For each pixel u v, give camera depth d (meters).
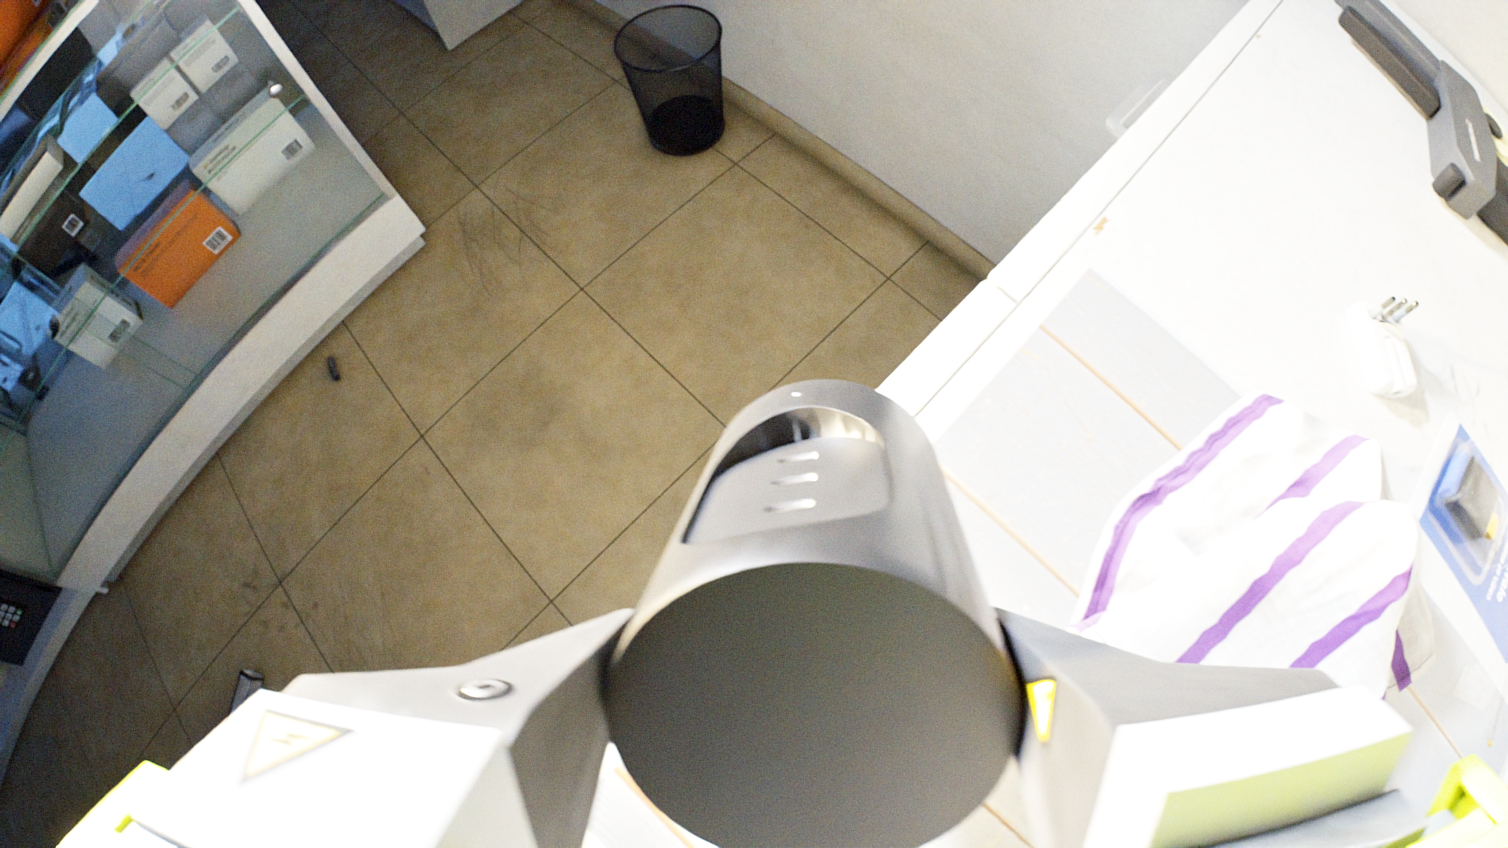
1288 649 0.208
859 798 0.107
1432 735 0.201
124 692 1.061
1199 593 0.213
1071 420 0.260
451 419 1.254
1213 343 0.272
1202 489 0.246
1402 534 0.186
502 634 1.110
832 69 1.162
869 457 0.147
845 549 0.096
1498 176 0.275
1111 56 0.725
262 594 1.141
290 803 0.052
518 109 1.539
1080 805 0.074
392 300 1.359
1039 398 0.263
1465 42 0.350
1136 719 0.069
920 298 1.302
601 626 0.117
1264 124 0.319
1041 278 0.292
